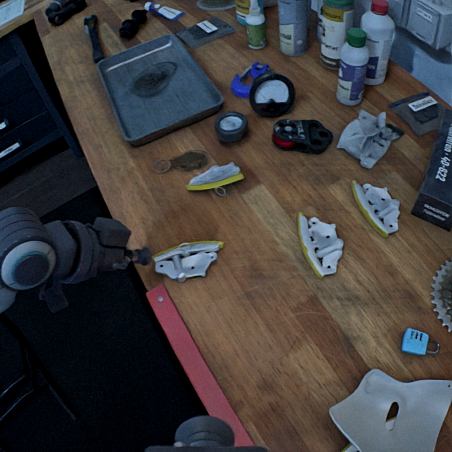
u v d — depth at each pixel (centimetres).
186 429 14.1
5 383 131.7
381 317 50.1
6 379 132.7
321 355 48.6
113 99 80.7
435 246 54.5
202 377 48.6
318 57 81.8
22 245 32.4
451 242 54.5
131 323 141.6
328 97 74.2
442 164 55.2
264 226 60.1
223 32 91.6
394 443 38.0
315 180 63.7
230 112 68.3
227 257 58.0
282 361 48.8
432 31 59.8
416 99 71.8
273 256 57.2
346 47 63.0
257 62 79.7
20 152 169.8
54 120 168.4
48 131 170.9
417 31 63.3
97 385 129.6
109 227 42.4
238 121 67.9
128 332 139.8
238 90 75.8
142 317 142.4
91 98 83.5
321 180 63.5
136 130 75.2
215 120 67.7
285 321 51.7
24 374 126.0
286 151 67.7
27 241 33.0
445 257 53.3
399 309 50.3
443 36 59.9
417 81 74.8
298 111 72.9
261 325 51.9
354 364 47.3
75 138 194.6
